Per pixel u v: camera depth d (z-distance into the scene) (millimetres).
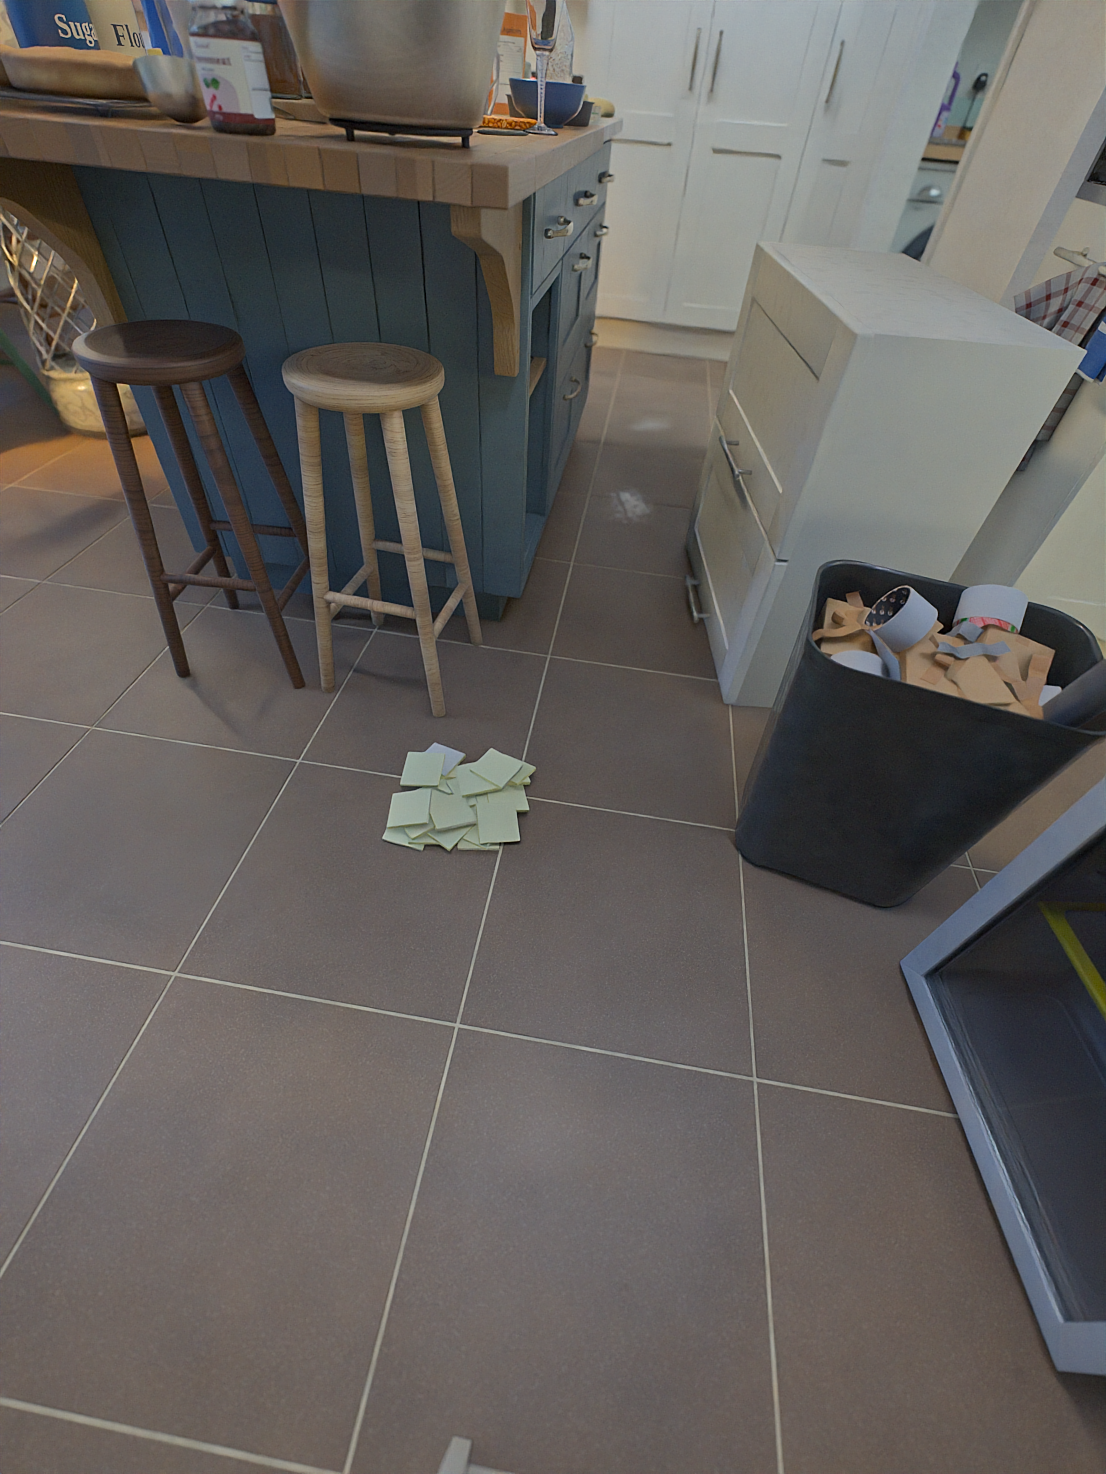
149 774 1226
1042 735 760
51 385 2138
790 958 1049
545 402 1559
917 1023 988
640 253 3062
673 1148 850
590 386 2952
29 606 1557
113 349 998
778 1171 839
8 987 937
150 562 1227
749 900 1119
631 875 1139
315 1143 827
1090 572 1393
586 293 1969
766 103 2639
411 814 1141
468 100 766
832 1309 747
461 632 1599
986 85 2879
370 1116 853
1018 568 1424
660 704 1460
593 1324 724
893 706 813
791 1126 877
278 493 1319
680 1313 735
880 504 1108
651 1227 789
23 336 2920
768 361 1323
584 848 1173
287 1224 768
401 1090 877
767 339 1339
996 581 1496
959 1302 759
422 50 701
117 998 936
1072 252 1329
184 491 1452
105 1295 715
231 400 1283
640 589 1788
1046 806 1319
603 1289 746
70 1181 783
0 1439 637
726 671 1463
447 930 1043
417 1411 668
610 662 1554
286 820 1172
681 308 3192
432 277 1078
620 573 1840
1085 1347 677
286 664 1368
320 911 1052
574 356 1846
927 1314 749
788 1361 713
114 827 1138
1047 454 1383
